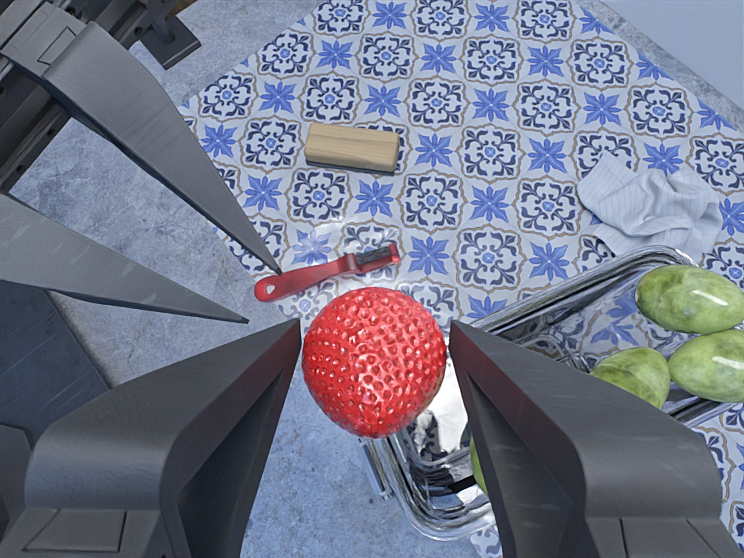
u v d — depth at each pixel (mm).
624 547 66
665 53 632
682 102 610
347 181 601
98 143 634
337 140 582
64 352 511
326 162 592
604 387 91
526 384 93
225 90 647
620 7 642
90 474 68
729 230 561
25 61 131
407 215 585
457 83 633
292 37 663
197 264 581
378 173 596
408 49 651
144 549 64
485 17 660
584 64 632
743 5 526
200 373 96
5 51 132
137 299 129
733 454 493
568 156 596
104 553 64
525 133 608
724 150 589
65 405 495
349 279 566
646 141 597
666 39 621
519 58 638
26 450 476
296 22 670
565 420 78
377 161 573
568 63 633
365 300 135
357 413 120
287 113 632
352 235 581
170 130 132
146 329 561
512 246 565
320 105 633
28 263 121
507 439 114
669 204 530
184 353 552
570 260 558
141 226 598
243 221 139
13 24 134
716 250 555
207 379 93
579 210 575
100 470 68
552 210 576
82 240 125
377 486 282
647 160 590
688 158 587
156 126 130
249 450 111
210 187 135
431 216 583
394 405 120
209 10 686
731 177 578
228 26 677
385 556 485
